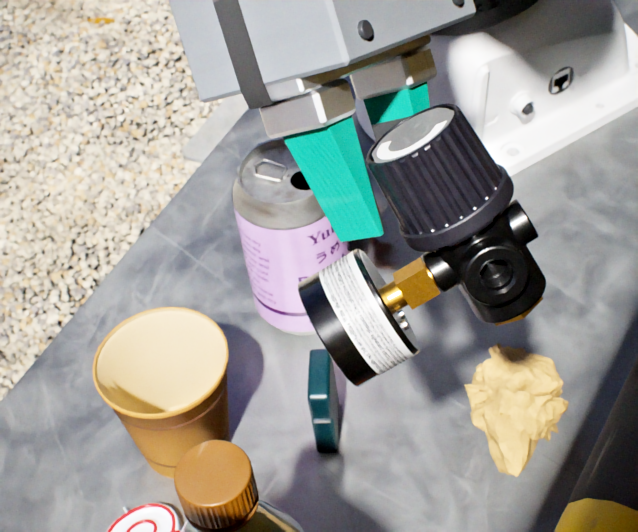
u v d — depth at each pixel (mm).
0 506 739
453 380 768
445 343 788
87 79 2402
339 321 416
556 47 863
